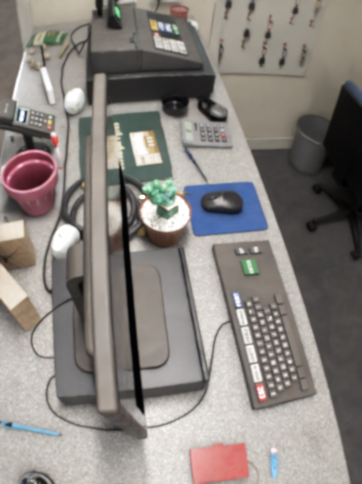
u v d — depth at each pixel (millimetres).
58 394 687
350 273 2108
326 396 808
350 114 1619
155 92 1249
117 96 1236
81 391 695
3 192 1035
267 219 1053
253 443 747
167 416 768
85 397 703
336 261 2143
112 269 434
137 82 1203
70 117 1214
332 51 1957
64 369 714
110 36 1163
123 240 620
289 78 2104
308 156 2335
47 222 994
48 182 905
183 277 840
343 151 1749
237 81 2083
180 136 1197
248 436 755
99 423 747
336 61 2020
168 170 1112
